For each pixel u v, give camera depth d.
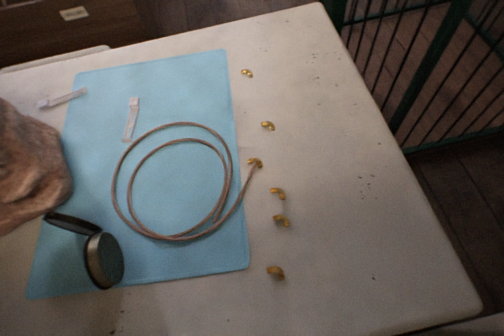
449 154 1.389
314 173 0.460
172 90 0.572
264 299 0.384
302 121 0.508
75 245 0.444
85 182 0.494
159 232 0.440
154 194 0.470
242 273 0.402
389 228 0.409
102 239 0.381
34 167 0.431
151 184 0.479
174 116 0.541
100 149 0.523
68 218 0.385
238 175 0.471
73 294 0.413
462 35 1.676
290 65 0.573
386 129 0.485
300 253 0.406
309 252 0.406
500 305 1.087
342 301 0.373
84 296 0.410
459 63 1.584
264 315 0.375
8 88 0.625
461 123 1.413
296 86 0.546
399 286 0.374
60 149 0.503
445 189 1.313
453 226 1.235
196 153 0.498
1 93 0.620
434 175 1.349
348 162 0.463
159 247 0.429
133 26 1.615
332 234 0.414
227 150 0.488
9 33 1.514
